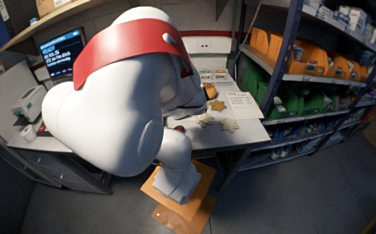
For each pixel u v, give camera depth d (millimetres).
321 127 904
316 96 685
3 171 628
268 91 559
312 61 437
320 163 1147
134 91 86
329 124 926
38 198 916
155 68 97
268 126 978
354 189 748
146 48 83
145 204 1059
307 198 907
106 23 674
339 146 1244
